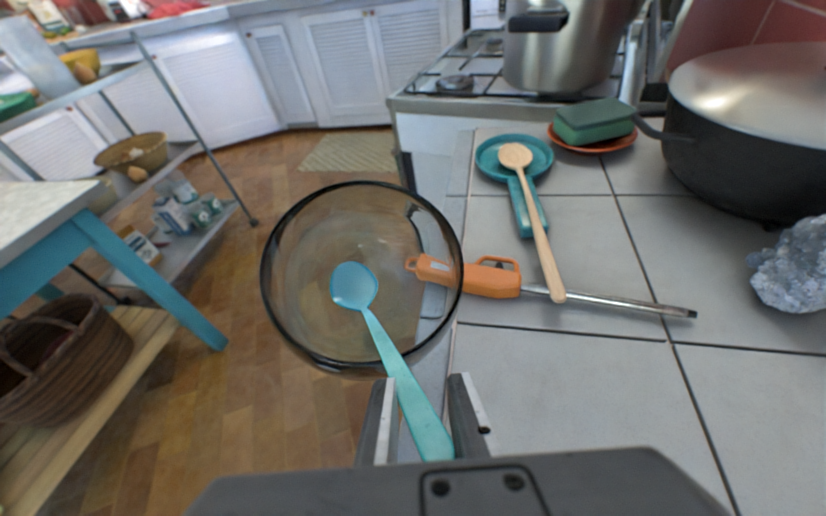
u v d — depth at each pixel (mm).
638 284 321
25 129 2030
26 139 2044
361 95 2470
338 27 2171
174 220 1612
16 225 759
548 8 539
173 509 986
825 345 258
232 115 2629
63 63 1191
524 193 403
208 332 1284
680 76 364
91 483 1071
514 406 260
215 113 2580
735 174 311
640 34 906
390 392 117
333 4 2079
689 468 218
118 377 1084
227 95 2531
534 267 355
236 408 1179
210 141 2687
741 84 319
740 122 286
